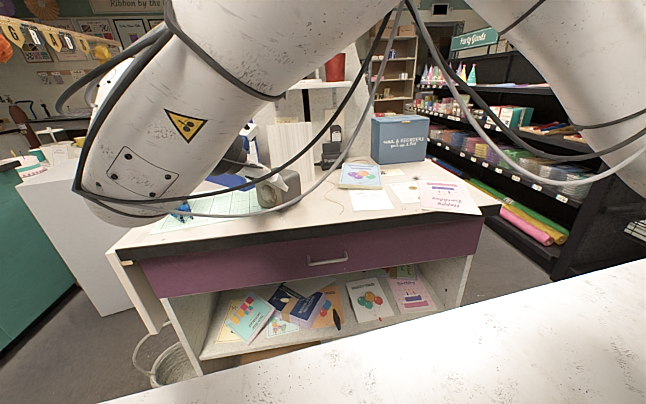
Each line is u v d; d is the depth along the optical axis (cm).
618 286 35.8
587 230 132.5
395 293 95.5
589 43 24.4
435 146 351.6
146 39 15.3
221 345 80.6
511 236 186.4
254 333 81.8
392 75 498.4
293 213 61.2
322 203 65.4
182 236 54.1
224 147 23.9
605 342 28.7
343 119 93.0
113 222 26.9
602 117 27.4
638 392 24.2
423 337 30.2
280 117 93.4
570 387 24.8
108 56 241.0
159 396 25.8
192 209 65.1
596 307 32.9
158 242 52.4
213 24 14.6
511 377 25.9
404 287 98.0
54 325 141.3
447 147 257.1
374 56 449.0
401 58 452.0
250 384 26.4
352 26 15.5
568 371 26.1
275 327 85.5
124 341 130.4
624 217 134.1
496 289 150.2
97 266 132.0
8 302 123.8
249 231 54.7
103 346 128.4
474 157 219.6
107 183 23.2
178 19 15.5
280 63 16.5
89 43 407.9
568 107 30.0
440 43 595.1
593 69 25.3
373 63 483.7
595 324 30.7
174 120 19.2
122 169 21.9
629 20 22.8
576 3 23.1
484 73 247.7
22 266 131.3
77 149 223.6
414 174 81.3
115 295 141.6
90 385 111.7
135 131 19.9
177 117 19.1
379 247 64.9
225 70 16.4
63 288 151.5
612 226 135.8
